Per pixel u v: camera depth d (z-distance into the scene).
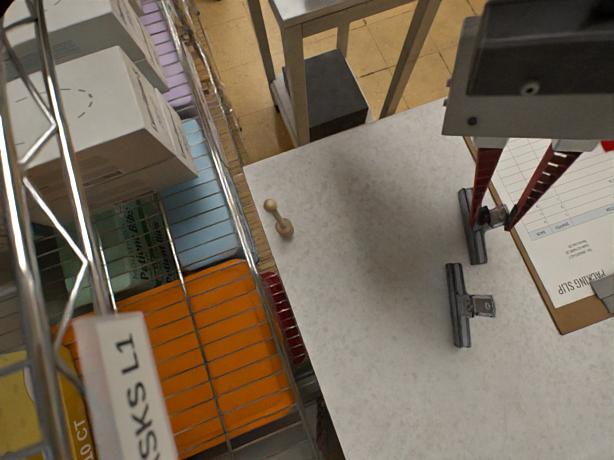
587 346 0.312
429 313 0.319
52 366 0.083
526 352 0.311
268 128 1.362
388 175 0.352
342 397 0.302
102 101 0.314
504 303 0.321
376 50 1.452
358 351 0.311
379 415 0.298
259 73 1.424
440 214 0.342
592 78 0.105
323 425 0.529
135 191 0.410
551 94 0.115
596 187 0.346
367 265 0.330
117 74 0.321
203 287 0.488
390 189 0.348
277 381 0.458
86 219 0.118
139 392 0.096
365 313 0.319
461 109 0.202
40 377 0.080
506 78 0.114
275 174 0.351
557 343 0.313
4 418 0.283
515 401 0.301
